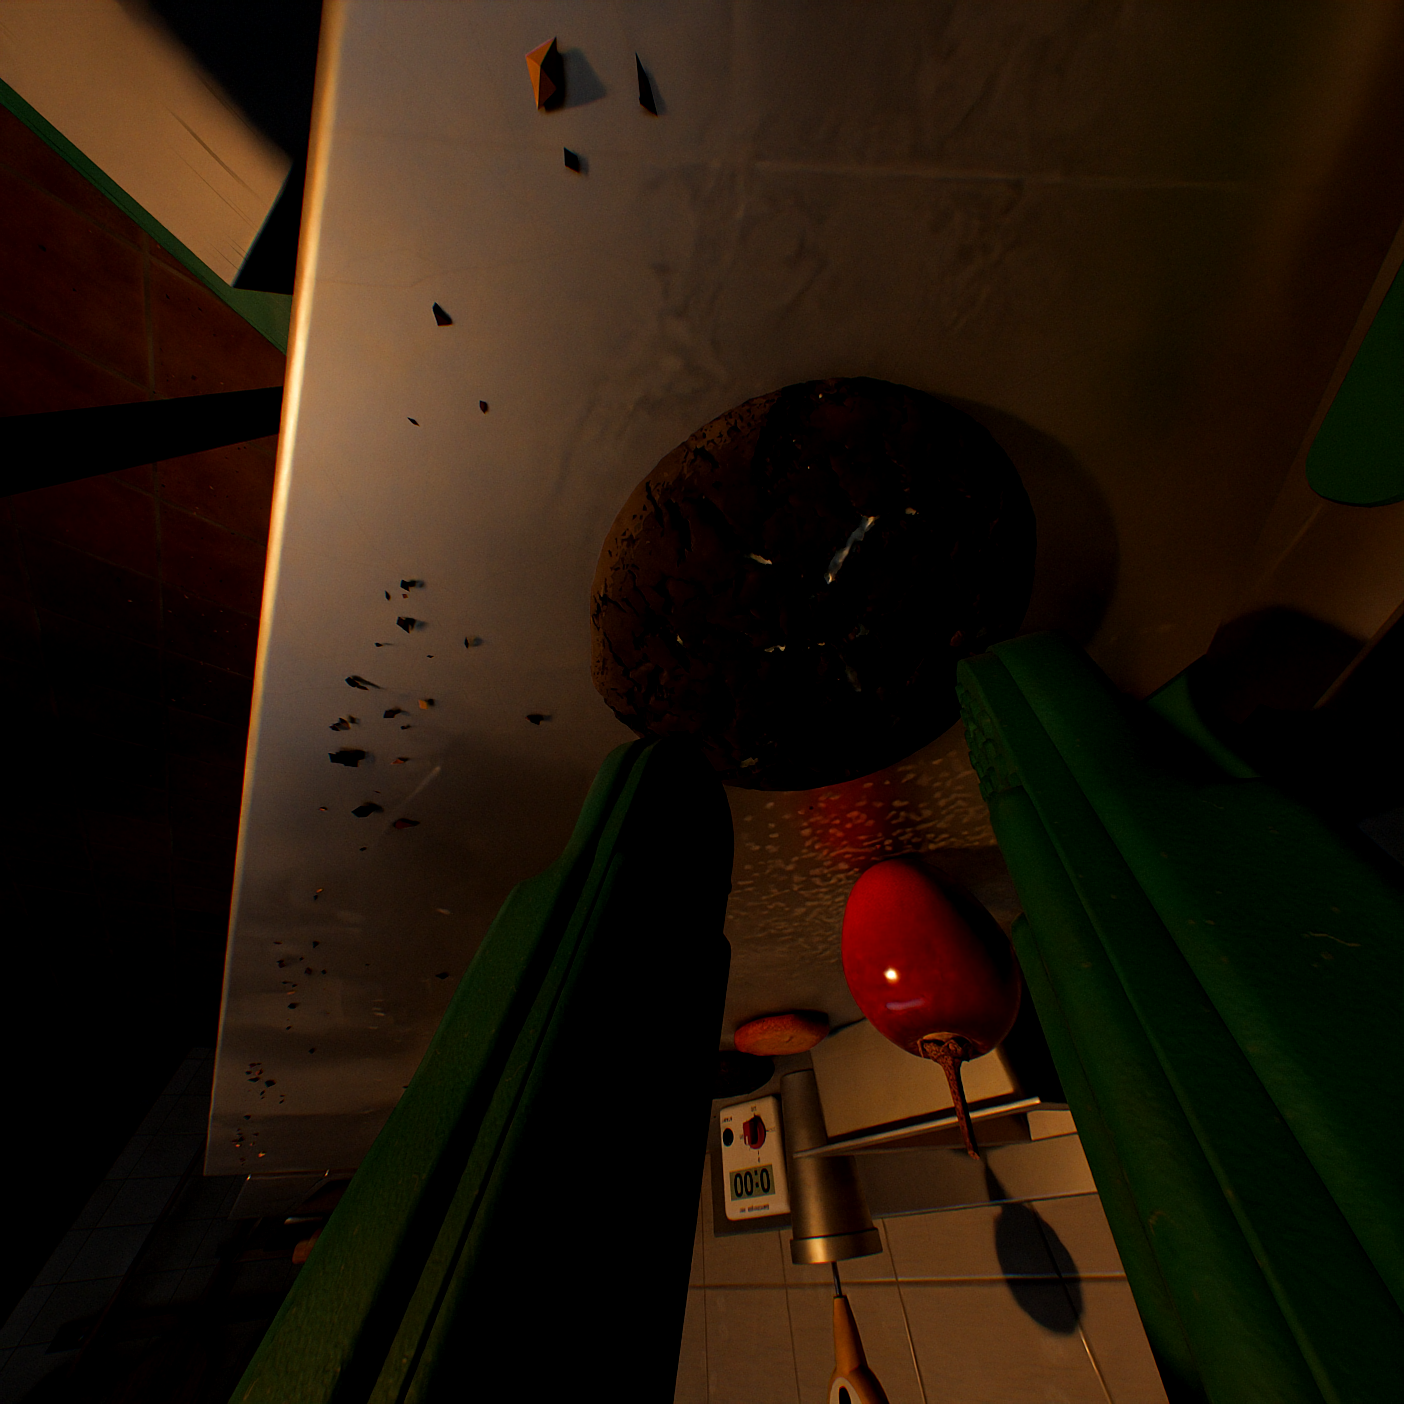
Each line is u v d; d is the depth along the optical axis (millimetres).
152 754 1208
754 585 71
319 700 98
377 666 94
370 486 72
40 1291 1783
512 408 67
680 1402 656
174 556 891
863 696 87
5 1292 3549
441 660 94
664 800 60
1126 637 108
